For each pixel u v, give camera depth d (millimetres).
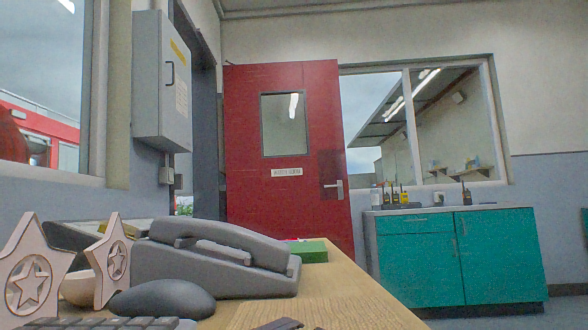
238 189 2600
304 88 2728
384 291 360
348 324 253
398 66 3109
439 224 2358
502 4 3070
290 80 2738
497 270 2297
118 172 1217
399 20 3083
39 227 275
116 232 394
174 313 289
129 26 1304
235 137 2664
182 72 1530
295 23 3117
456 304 2274
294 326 241
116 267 390
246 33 3120
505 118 2908
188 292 306
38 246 274
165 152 1525
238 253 440
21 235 256
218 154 2688
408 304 2285
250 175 2617
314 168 2626
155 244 383
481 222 2350
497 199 2805
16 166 824
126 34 1300
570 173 2816
